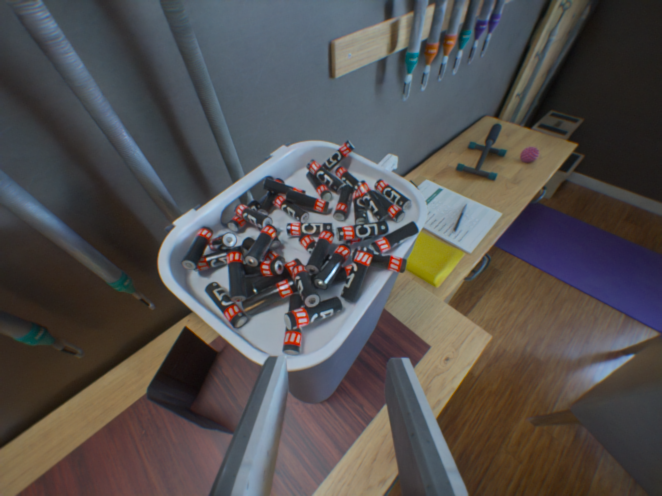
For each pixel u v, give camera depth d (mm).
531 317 1471
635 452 790
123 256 447
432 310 586
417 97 794
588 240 1758
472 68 932
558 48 1377
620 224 1839
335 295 242
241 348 203
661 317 1425
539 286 1583
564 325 1435
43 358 449
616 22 1547
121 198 396
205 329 586
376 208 286
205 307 240
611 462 1086
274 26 410
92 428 481
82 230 384
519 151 1062
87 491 426
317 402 453
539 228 1841
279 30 419
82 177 351
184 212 479
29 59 269
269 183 305
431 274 715
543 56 1184
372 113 690
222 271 265
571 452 1112
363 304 229
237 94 429
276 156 327
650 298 1492
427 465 68
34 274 374
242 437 75
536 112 2048
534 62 1237
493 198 906
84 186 357
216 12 352
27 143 300
